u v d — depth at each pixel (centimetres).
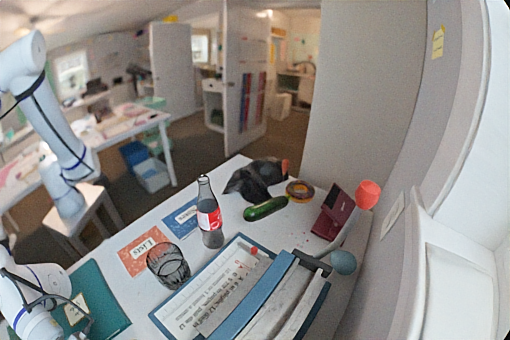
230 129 231.7
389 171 52.0
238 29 172.6
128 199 175.1
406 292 12.3
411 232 18.7
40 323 7.1
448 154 14.5
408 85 37.1
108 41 345.7
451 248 11.9
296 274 30.8
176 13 290.9
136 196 180.0
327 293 31.9
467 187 11.5
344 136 58.0
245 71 213.8
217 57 289.5
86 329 13.4
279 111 373.0
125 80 450.0
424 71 30.7
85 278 30.0
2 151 98.8
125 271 36.9
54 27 118.8
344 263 36.5
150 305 31.1
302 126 355.0
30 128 143.8
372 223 52.0
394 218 31.6
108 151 261.0
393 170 49.6
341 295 34.4
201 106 453.5
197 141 287.7
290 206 59.6
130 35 390.4
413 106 38.7
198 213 39.1
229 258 39.3
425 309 7.7
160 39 261.8
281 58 410.8
